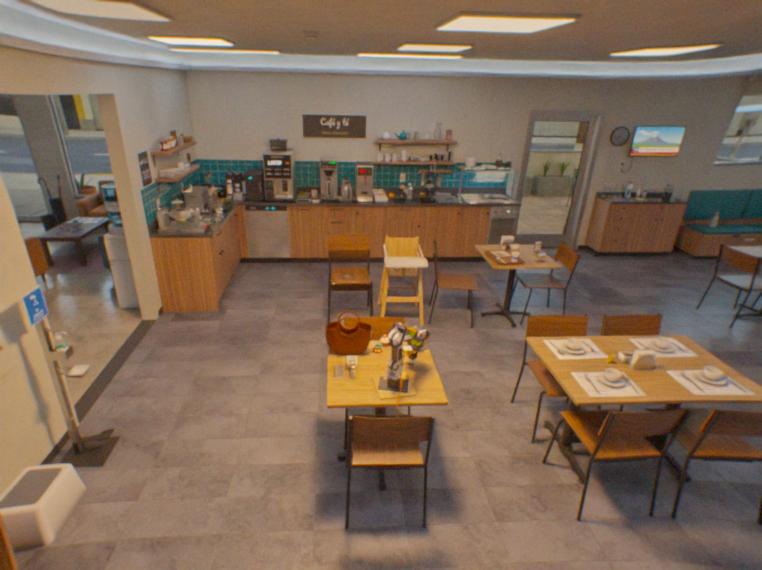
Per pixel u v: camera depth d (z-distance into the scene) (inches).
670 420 99.97
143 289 192.01
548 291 213.66
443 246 263.74
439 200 257.17
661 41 140.88
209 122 250.71
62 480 107.23
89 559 99.54
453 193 275.23
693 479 123.42
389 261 184.41
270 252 258.14
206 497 114.13
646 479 122.60
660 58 216.44
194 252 194.50
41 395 119.98
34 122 298.56
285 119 252.63
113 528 105.90
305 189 268.19
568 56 202.88
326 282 238.81
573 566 99.93
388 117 255.80
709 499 118.05
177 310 205.09
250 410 144.42
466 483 119.88
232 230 236.29
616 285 243.13
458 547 103.25
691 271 264.26
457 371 166.45
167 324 194.21
